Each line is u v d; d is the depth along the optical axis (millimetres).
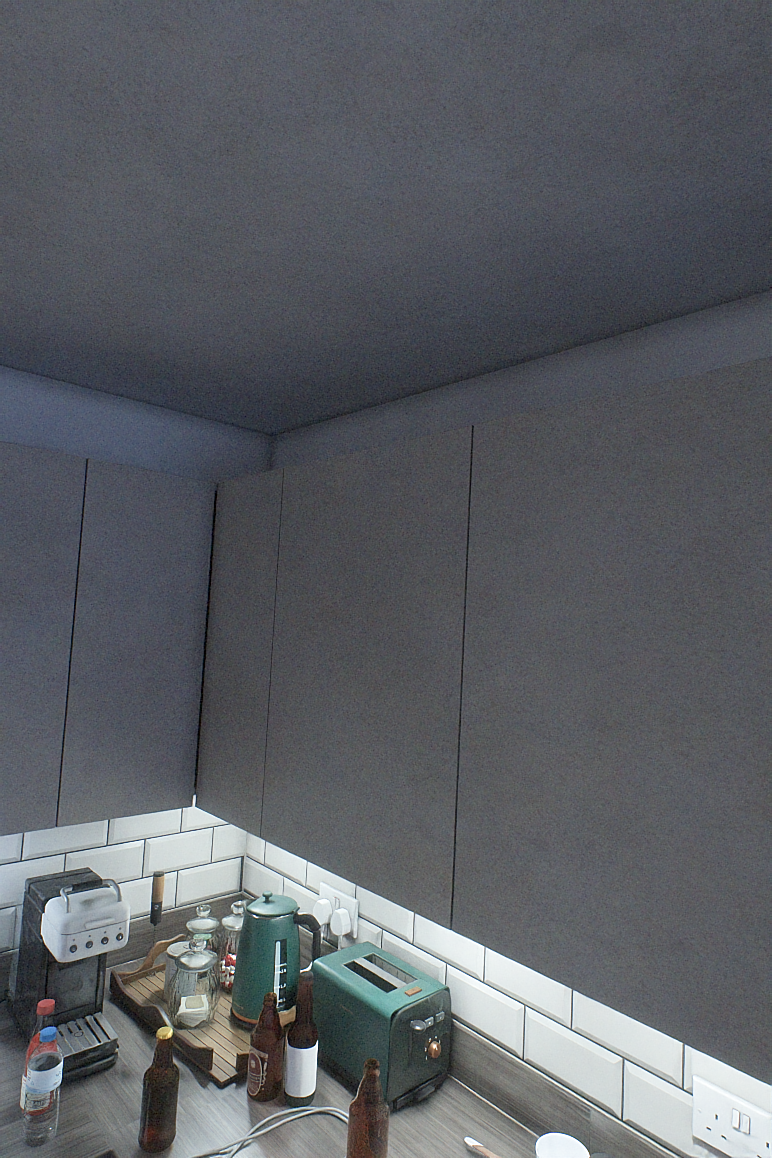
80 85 760
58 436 1752
